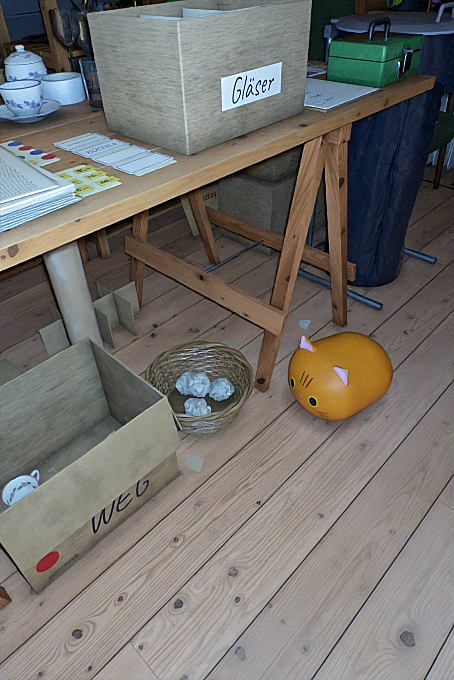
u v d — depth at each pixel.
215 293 1.394
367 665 0.867
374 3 2.605
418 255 1.937
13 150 0.831
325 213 2.304
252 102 0.838
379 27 1.279
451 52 1.281
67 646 0.908
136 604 0.962
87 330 1.305
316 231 2.164
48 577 0.980
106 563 1.028
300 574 0.996
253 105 0.843
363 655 0.879
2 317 1.737
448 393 1.374
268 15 0.778
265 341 1.333
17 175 0.660
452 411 1.321
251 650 0.892
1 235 0.584
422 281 1.821
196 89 0.735
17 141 0.873
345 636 0.904
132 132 0.853
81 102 1.081
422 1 2.745
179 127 0.763
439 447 1.230
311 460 1.213
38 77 1.077
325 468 1.193
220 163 0.755
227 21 0.723
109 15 0.748
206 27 0.699
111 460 0.942
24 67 1.096
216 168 0.754
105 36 0.778
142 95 0.786
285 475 1.182
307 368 1.238
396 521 1.079
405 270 1.885
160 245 2.114
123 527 1.090
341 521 1.084
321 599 0.957
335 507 1.111
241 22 0.743
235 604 0.955
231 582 0.989
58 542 0.907
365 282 1.789
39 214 0.623
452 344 1.537
